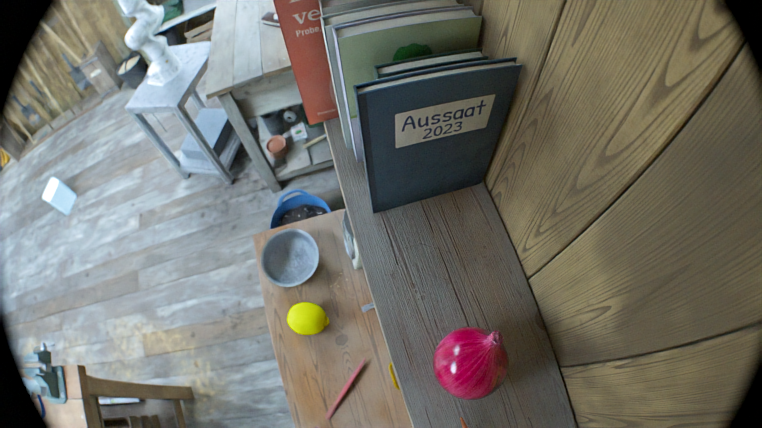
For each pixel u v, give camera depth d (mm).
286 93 1459
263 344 1648
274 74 1249
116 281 1783
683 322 165
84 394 731
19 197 2136
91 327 1643
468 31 325
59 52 1898
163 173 2112
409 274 418
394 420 721
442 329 390
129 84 2473
